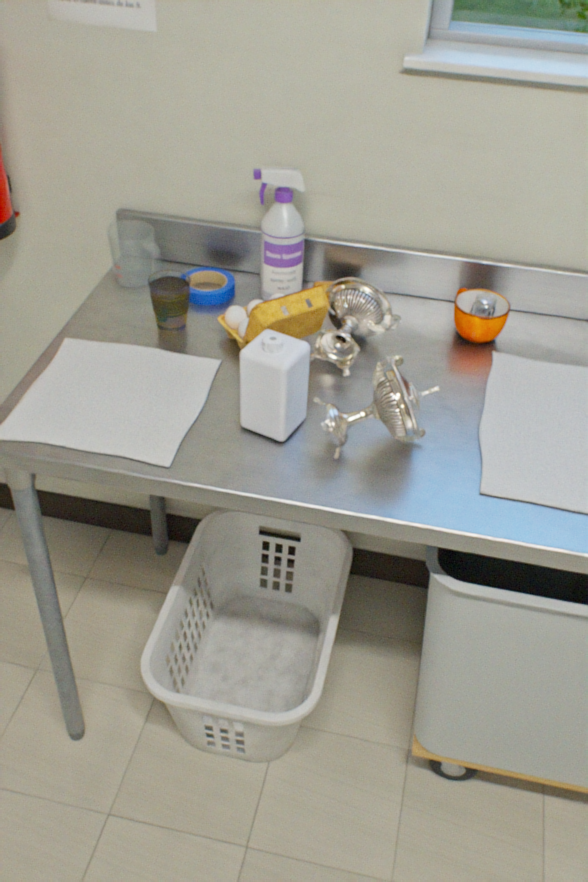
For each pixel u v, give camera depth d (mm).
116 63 1675
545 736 1697
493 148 1622
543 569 2078
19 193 1899
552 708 1629
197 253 1867
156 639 1894
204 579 2179
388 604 2340
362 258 1790
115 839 1828
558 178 1630
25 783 1915
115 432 1437
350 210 1759
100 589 2343
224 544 2240
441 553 2079
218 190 1794
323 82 1614
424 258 1761
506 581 2124
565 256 1721
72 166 1831
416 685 2147
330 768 1969
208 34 1605
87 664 2158
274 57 1605
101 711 2059
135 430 1442
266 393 1386
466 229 1731
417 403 1376
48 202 1898
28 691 2093
